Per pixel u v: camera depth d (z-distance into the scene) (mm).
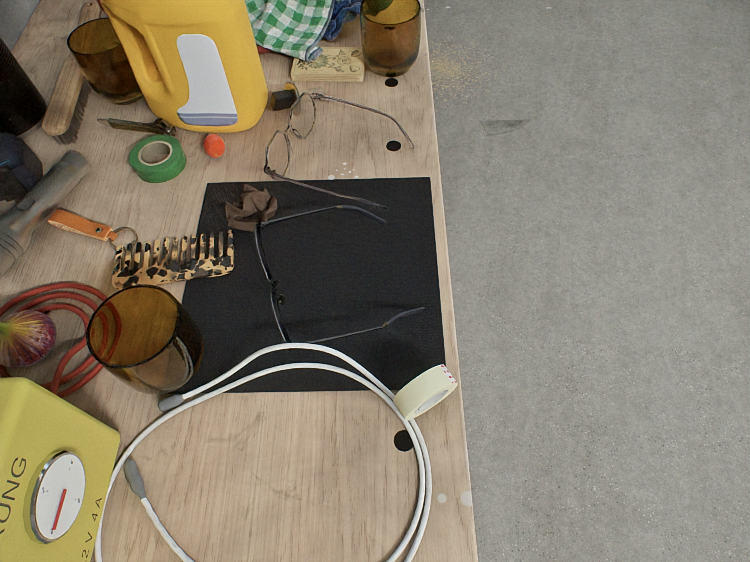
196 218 593
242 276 548
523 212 1689
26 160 603
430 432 458
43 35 788
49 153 655
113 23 583
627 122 1890
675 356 1415
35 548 341
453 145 1856
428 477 434
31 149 660
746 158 1781
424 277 540
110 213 600
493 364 1419
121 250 565
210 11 532
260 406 475
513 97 1979
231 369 479
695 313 1480
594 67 2056
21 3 800
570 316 1488
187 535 421
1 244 537
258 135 660
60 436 369
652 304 1500
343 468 444
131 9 528
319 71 707
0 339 472
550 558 1173
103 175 632
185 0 521
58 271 560
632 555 1171
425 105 680
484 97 1984
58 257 570
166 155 647
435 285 535
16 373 500
